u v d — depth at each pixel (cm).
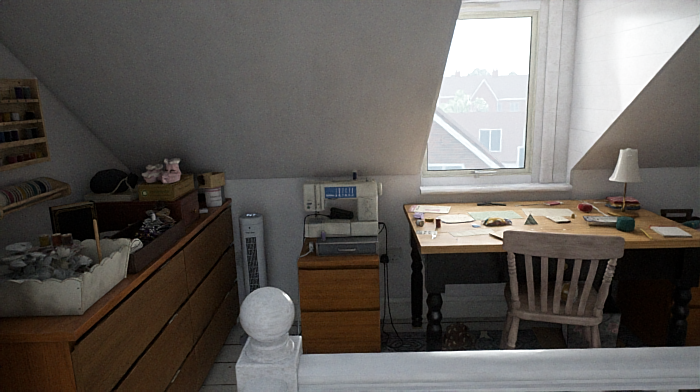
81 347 127.1
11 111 175.8
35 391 128.6
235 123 224.4
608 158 263.3
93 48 176.0
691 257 204.1
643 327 258.8
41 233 191.5
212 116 218.7
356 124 227.0
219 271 253.1
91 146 229.1
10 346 125.8
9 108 174.8
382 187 279.8
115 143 239.6
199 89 199.9
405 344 264.8
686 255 203.9
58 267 137.2
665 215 261.8
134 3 156.8
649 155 260.9
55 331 124.0
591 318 191.7
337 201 282.0
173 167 211.9
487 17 265.3
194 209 222.1
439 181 284.0
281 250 289.1
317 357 77.0
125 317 151.2
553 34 263.4
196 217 230.5
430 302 211.5
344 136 237.0
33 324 128.3
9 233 174.0
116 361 144.9
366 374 73.3
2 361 126.8
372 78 195.0
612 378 72.9
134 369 156.2
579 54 261.2
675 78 198.3
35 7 157.6
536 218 238.2
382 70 190.4
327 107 213.6
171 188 207.2
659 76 196.9
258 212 284.2
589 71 250.6
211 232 241.2
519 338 267.3
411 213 255.4
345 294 241.3
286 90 201.5
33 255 135.7
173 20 163.9
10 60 176.8
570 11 262.1
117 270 152.4
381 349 260.5
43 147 188.1
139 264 164.9
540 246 185.7
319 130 231.4
